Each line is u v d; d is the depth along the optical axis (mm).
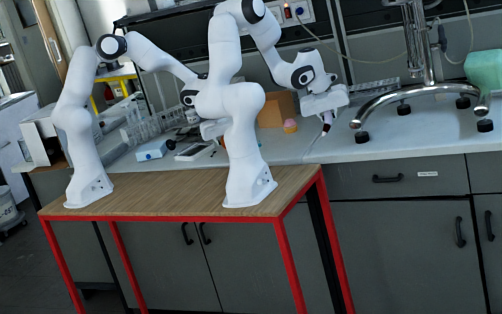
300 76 2487
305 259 2732
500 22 2708
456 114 2500
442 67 2885
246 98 2132
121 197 2592
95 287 3685
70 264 3736
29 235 5050
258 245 2807
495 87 2482
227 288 2989
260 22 2335
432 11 2800
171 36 3403
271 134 2872
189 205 2326
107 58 2579
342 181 2501
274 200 2170
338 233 2605
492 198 2277
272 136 2842
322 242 2659
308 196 2595
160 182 2636
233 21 2198
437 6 2783
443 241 2392
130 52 2640
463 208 2298
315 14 3025
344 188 2510
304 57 2508
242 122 2175
